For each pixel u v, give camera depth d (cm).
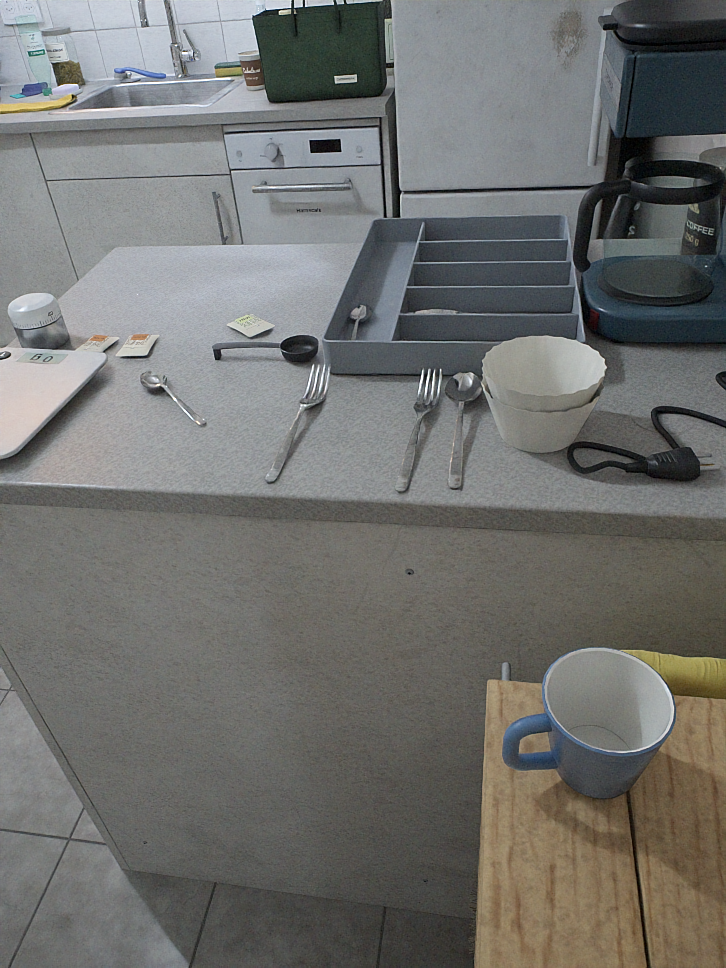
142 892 129.6
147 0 245.0
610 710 48.5
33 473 75.2
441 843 107.9
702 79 68.2
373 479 70.1
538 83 184.3
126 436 79.3
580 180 196.7
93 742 106.1
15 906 129.4
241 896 127.8
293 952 120.3
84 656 92.9
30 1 249.8
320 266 112.3
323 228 223.0
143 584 82.2
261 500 69.9
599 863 43.2
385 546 72.5
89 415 83.3
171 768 107.1
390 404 80.2
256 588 79.6
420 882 116.8
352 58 198.0
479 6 176.4
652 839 44.0
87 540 79.2
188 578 80.4
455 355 81.7
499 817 45.8
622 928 40.4
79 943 123.9
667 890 41.8
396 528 70.8
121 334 99.0
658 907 41.1
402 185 205.0
